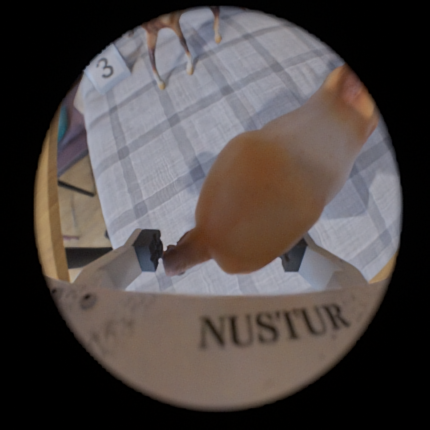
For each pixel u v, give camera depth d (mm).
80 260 516
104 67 220
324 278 73
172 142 211
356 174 172
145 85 237
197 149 204
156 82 234
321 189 57
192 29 250
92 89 255
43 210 231
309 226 59
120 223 199
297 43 215
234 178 60
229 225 62
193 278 178
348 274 61
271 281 167
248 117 201
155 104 227
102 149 223
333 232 166
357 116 61
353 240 160
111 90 248
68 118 653
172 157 207
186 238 75
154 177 206
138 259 85
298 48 213
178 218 192
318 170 57
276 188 55
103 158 220
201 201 72
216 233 65
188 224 189
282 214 55
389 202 160
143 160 213
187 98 221
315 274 77
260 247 60
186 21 259
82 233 1053
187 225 189
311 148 59
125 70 239
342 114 61
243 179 59
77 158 728
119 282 77
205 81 221
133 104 232
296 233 58
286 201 55
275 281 166
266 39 222
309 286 160
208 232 66
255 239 60
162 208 197
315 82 199
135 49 262
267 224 57
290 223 56
